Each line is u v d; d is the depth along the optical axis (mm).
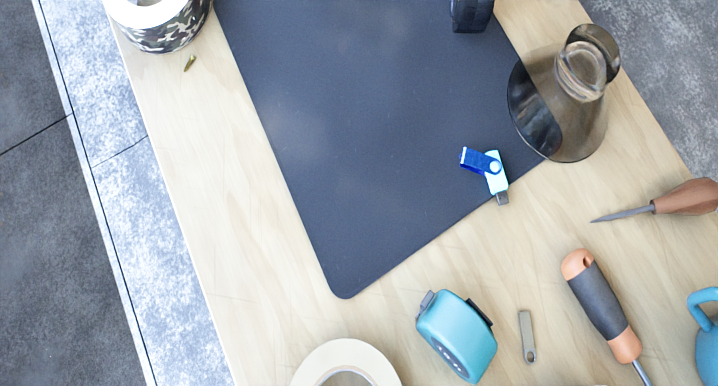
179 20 580
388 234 549
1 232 1429
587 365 517
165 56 612
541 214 561
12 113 1531
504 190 556
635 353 498
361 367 480
